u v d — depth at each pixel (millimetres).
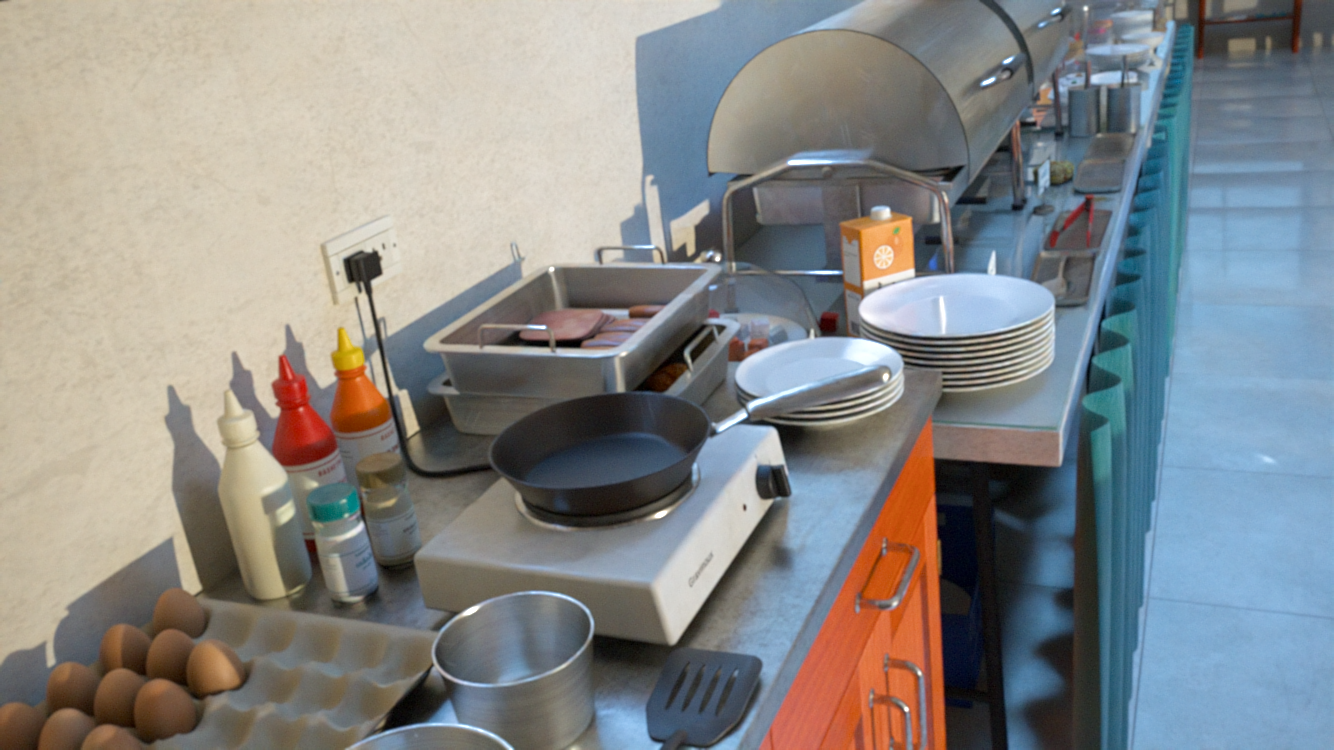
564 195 1768
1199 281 4092
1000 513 2793
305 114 1258
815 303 2022
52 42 981
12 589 969
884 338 1596
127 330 1062
